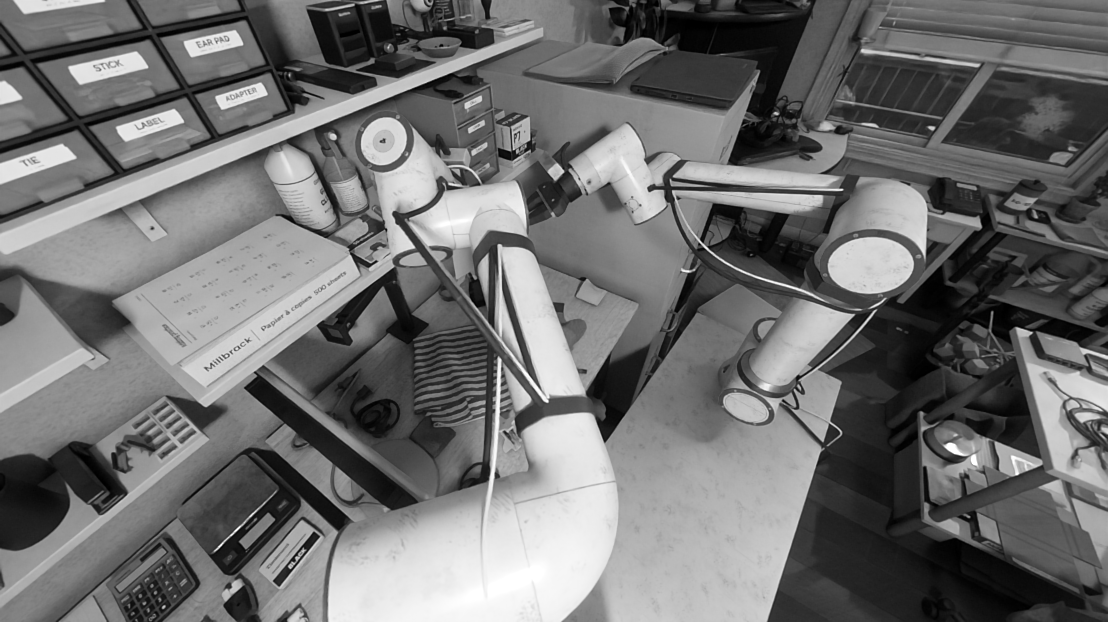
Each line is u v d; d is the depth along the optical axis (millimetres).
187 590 713
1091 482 873
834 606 1275
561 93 955
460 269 877
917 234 504
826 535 1420
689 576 767
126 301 581
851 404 1787
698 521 836
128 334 615
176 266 659
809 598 1291
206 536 755
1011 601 1273
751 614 724
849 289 571
